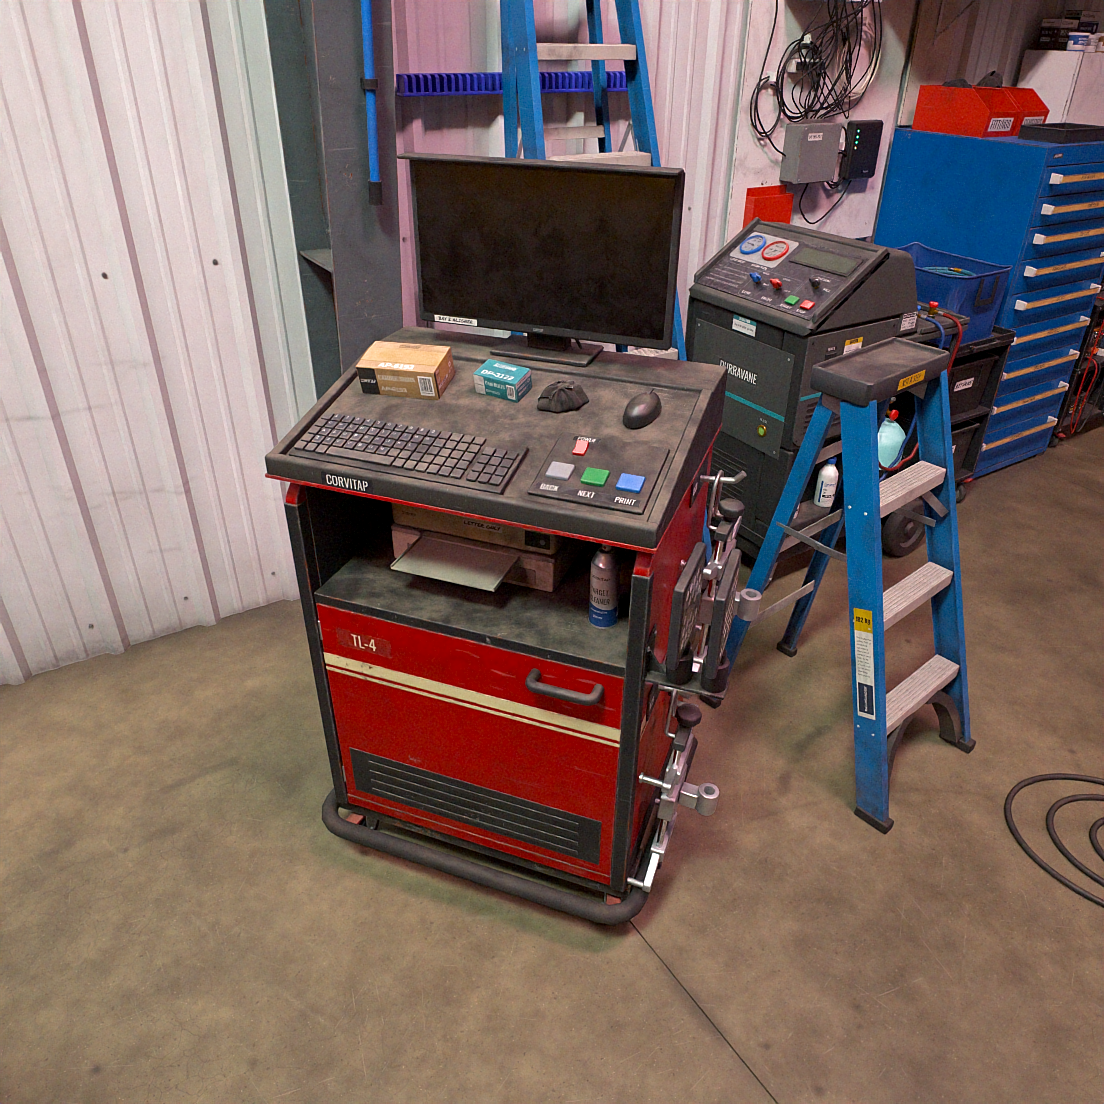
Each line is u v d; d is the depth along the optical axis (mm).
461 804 1949
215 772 2414
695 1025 1811
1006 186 3392
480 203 1681
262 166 2466
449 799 1955
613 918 1868
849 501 2055
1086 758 2498
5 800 2311
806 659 2888
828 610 3135
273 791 2358
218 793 2348
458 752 1866
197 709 2637
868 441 1971
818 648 2940
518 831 1925
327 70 2075
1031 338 3688
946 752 2517
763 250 2951
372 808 2082
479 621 1701
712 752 2509
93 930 1980
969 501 3887
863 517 2038
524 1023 1811
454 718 1816
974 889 2108
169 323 2520
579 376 1752
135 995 1847
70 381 2443
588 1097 1683
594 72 2741
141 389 2555
